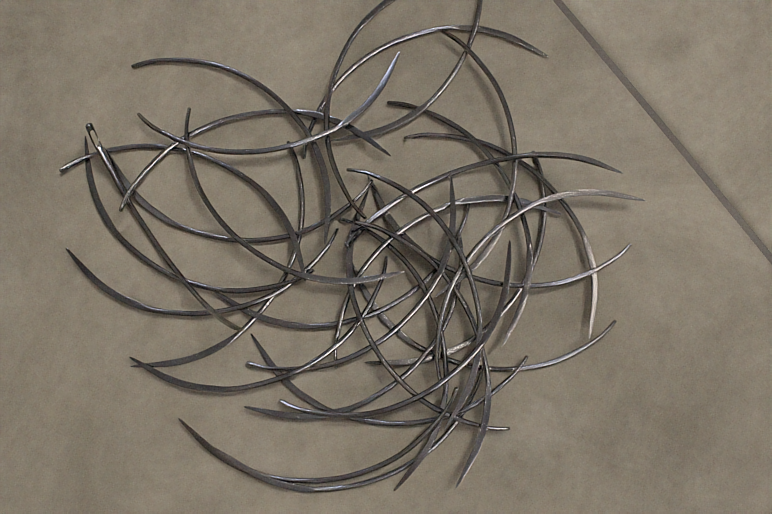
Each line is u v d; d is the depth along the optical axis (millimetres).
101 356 329
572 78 342
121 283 332
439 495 326
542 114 341
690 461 329
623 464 328
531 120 340
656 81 343
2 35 340
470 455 319
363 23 340
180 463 325
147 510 324
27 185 334
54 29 341
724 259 336
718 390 331
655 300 334
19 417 326
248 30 342
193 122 338
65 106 338
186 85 339
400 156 338
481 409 329
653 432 330
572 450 328
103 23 341
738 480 328
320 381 329
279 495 325
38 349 329
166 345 330
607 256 336
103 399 327
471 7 344
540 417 329
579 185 338
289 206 335
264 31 342
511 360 331
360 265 334
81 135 337
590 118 341
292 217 335
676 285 335
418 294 333
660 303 334
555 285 327
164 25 341
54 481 324
